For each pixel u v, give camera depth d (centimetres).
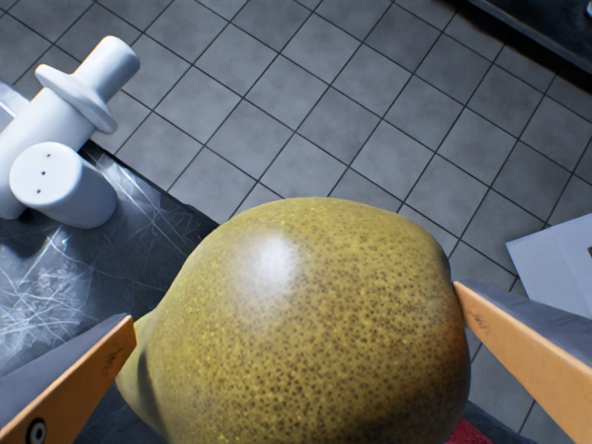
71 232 34.4
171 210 35.3
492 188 129.3
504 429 32.8
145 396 10.1
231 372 7.8
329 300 7.9
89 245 34.2
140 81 130.8
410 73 137.1
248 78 133.3
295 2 141.0
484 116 135.0
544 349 6.6
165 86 130.9
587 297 100.4
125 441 31.0
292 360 7.6
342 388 7.5
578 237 103.9
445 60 139.1
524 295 122.0
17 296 32.9
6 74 128.8
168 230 34.9
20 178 28.0
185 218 35.2
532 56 141.5
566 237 103.7
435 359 8.1
